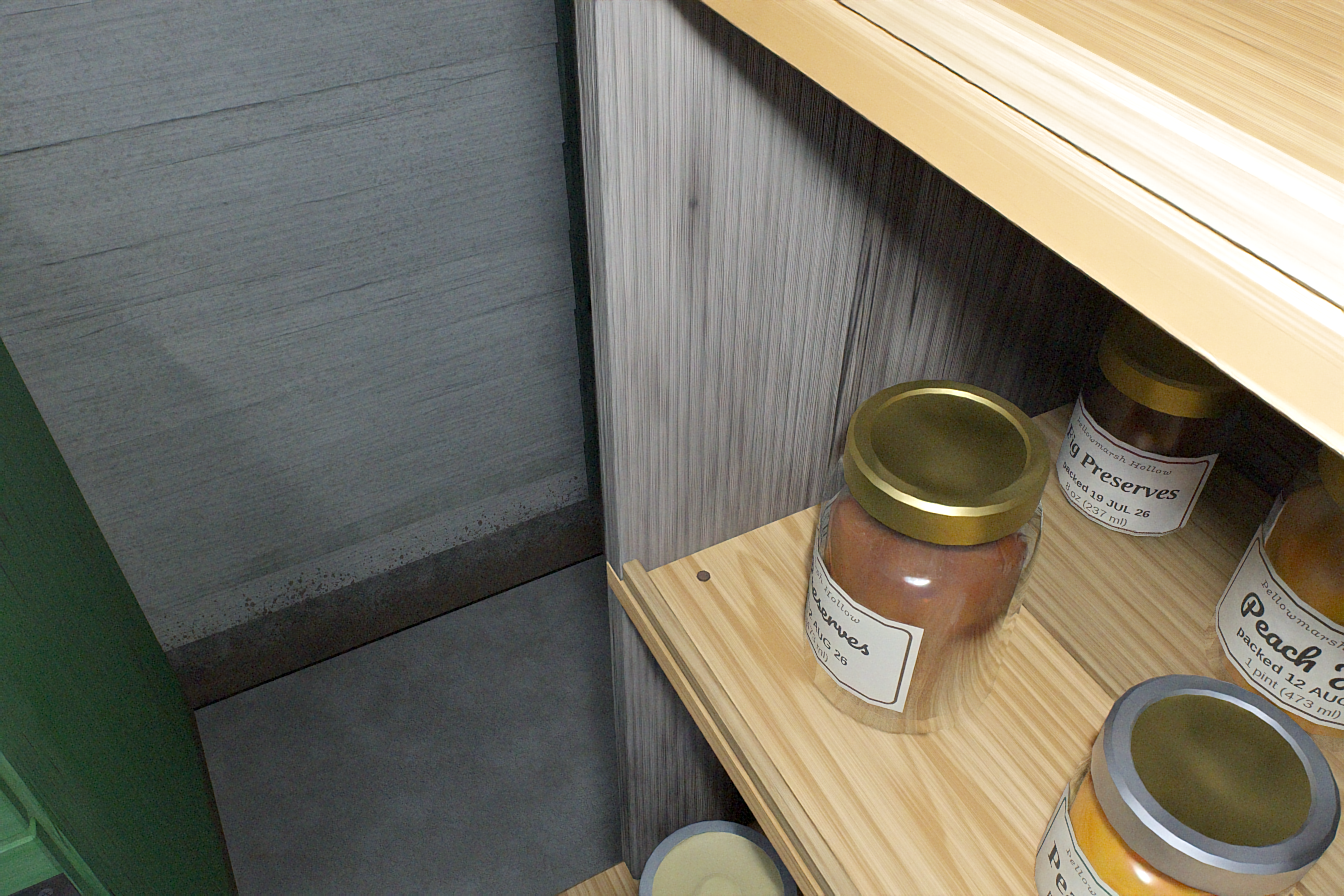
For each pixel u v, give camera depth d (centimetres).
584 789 143.5
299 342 125.4
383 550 151.6
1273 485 54.5
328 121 111.4
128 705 105.8
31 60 95.6
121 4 96.4
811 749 43.8
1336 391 14.8
